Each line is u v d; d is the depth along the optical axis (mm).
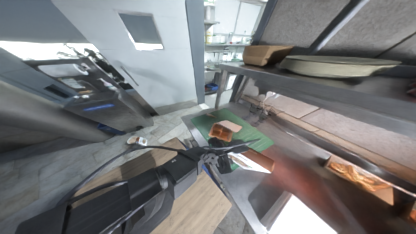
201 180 354
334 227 253
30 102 740
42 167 1051
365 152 369
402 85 177
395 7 217
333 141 436
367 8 241
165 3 725
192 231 256
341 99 172
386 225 255
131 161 412
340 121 384
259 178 346
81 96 958
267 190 318
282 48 294
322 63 187
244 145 233
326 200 297
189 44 1034
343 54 303
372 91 154
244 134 516
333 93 177
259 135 510
